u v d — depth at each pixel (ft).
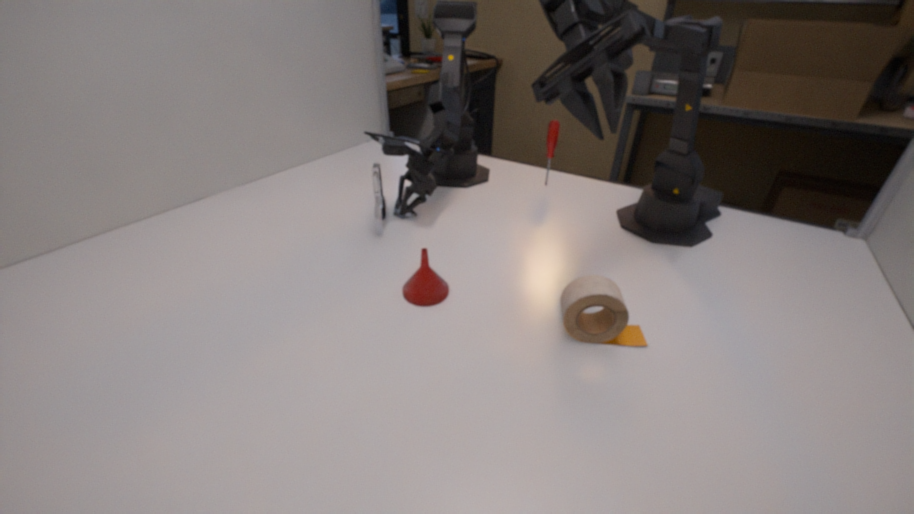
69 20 2.397
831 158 7.293
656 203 2.963
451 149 3.005
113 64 2.627
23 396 1.688
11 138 2.332
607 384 1.829
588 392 1.788
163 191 3.097
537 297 2.358
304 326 2.095
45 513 1.314
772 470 1.507
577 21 1.619
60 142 2.517
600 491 1.424
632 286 2.478
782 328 2.187
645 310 2.285
